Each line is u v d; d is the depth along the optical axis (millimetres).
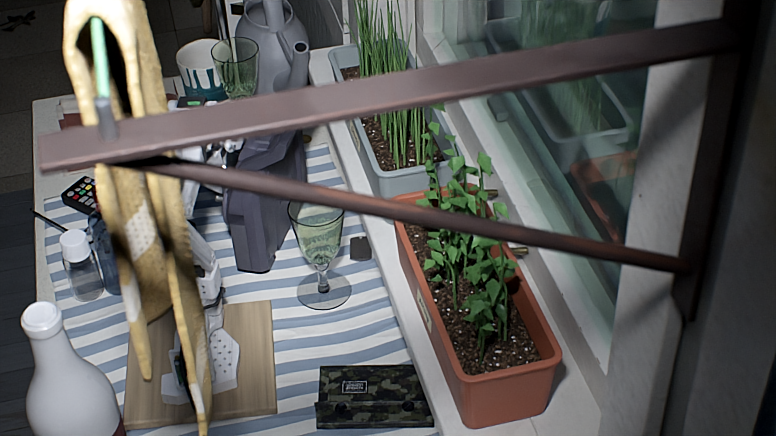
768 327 544
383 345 1303
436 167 1224
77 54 543
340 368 1269
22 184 3000
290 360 1291
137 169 477
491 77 491
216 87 1608
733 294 574
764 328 548
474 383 993
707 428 636
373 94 484
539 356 1041
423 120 1222
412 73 495
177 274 639
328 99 482
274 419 1227
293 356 1296
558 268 1138
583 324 1078
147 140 465
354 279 1388
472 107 1355
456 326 1072
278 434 1211
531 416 1061
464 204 1012
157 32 3562
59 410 1002
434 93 483
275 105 481
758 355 559
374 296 1364
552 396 1082
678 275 624
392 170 1256
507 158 1252
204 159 1175
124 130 471
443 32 1439
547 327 1036
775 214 517
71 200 1492
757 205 532
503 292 1026
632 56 499
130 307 633
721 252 609
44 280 1408
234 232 1344
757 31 529
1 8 3718
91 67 594
